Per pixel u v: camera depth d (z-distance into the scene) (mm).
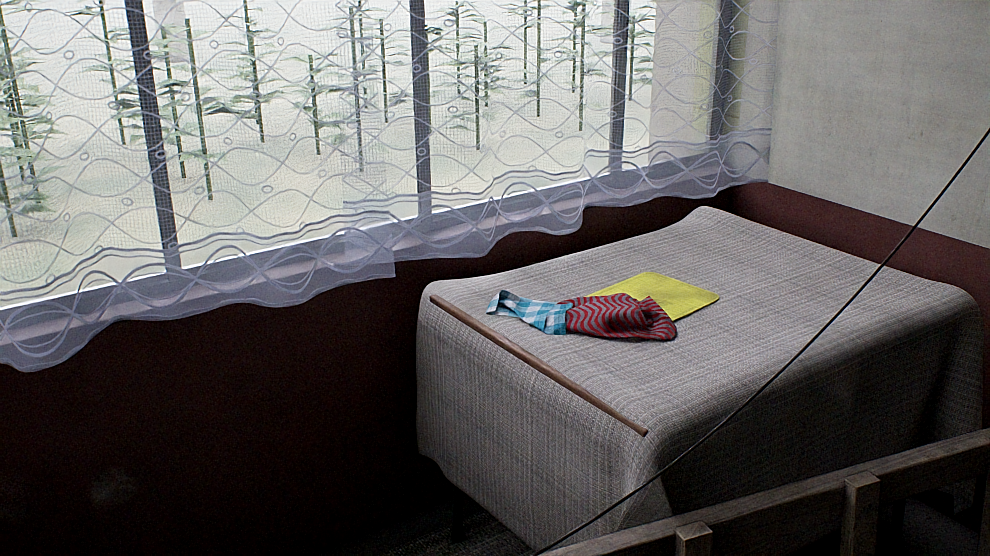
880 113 1927
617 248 1949
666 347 1546
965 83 1768
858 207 2021
